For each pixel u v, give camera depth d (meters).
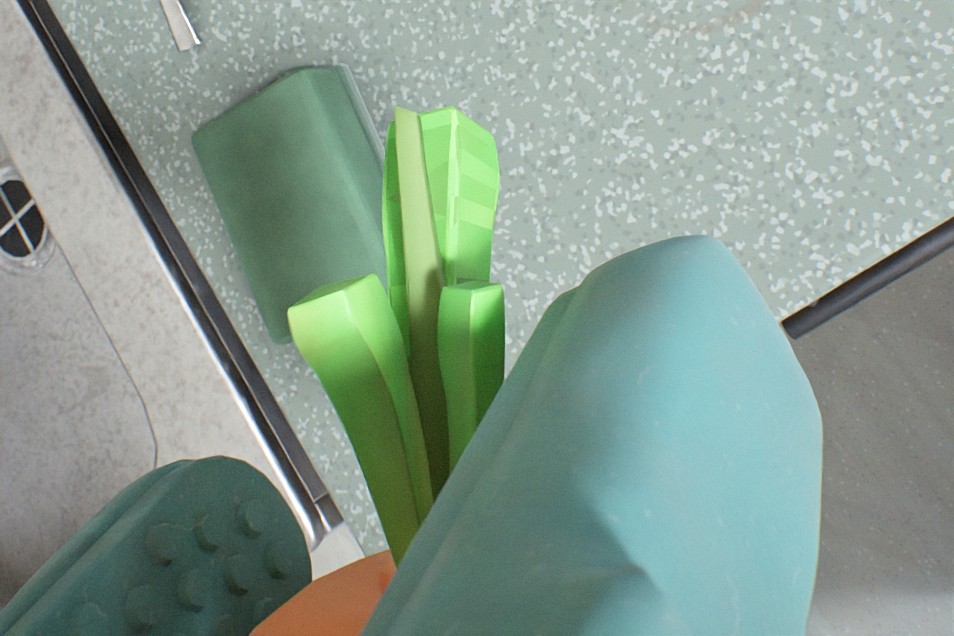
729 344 0.058
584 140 0.401
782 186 0.370
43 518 0.851
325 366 0.069
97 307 0.519
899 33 0.350
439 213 0.079
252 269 0.431
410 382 0.071
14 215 0.845
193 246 0.490
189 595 0.076
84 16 0.512
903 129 0.351
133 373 0.511
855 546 1.237
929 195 0.349
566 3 0.401
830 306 0.477
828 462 1.246
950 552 1.192
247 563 0.082
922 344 1.193
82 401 0.824
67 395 0.831
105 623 0.070
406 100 0.435
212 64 0.479
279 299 0.426
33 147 0.533
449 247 0.078
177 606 0.076
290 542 0.087
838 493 1.243
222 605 0.079
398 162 0.076
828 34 0.360
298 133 0.417
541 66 0.407
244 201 0.431
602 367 0.052
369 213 0.409
